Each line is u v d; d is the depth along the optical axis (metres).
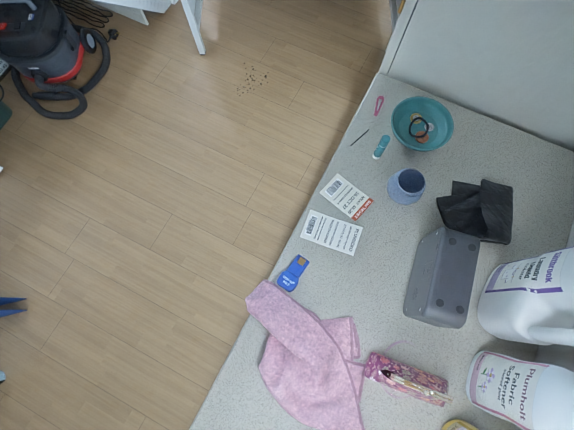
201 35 1.794
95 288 1.406
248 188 1.538
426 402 0.497
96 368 1.316
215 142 1.607
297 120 1.642
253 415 0.492
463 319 0.431
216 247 1.457
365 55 1.756
